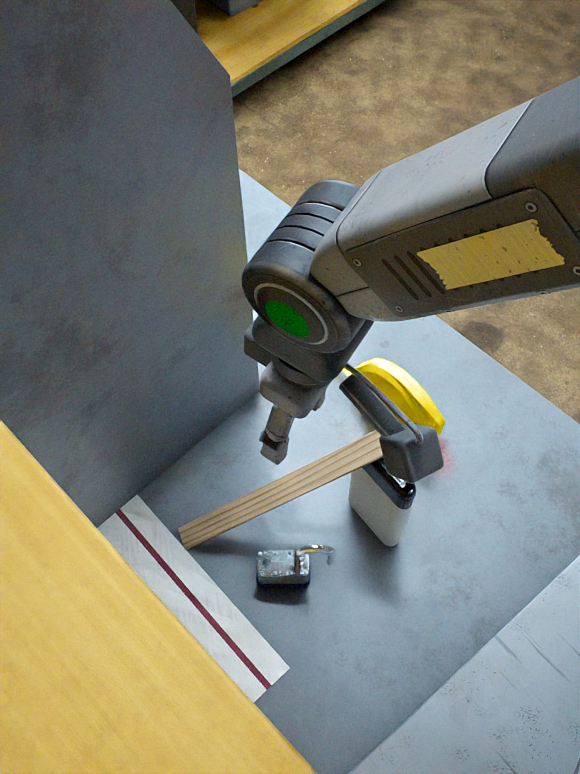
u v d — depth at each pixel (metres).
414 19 2.585
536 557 0.760
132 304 0.582
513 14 2.594
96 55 0.412
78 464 0.674
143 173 0.498
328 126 2.320
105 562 0.191
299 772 0.166
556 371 1.869
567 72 2.436
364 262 0.281
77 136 0.438
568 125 0.200
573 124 0.198
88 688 0.176
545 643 0.701
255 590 0.748
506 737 0.662
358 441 0.666
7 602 0.186
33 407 0.573
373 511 0.733
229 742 0.170
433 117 2.334
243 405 0.852
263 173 2.223
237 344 0.749
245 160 2.251
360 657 0.714
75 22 0.389
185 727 0.171
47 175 0.441
